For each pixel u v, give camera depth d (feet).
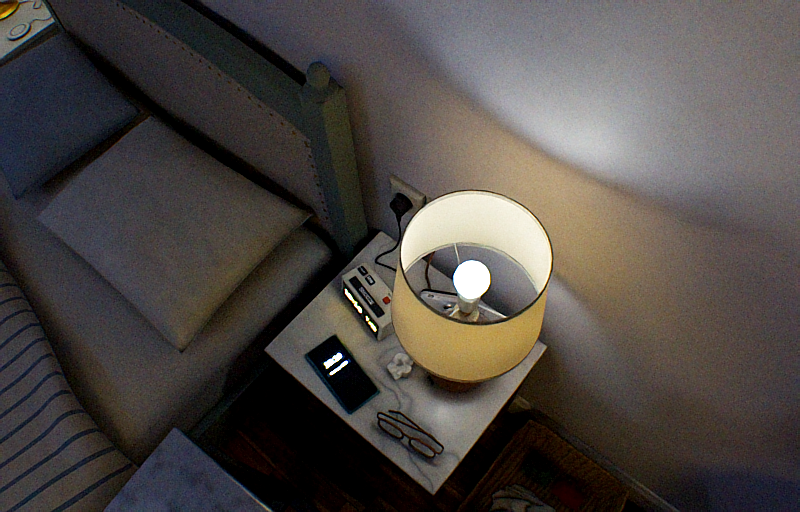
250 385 4.104
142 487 2.208
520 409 4.868
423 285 3.714
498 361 2.386
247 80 3.272
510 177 2.626
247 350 3.968
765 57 1.371
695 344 2.516
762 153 1.586
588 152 2.145
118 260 3.724
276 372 4.356
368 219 4.231
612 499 4.328
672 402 3.045
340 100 2.918
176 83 4.221
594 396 3.727
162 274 3.638
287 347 3.526
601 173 2.177
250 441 5.112
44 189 4.625
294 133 3.321
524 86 2.128
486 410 3.259
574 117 2.063
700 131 1.702
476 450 4.986
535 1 1.793
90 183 4.056
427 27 2.256
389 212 3.874
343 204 3.606
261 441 5.109
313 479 4.909
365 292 3.452
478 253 3.406
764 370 2.275
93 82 4.729
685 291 2.309
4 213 4.524
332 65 2.982
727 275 2.059
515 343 2.308
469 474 4.874
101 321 3.916
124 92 5.322
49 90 4.654
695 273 2.186
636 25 1.595
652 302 2.533
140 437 3.529
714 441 3.013
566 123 2.115
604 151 2.079
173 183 3.982
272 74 3.126
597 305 2.890
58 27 5.926
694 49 1.513
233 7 3.250
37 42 5.817
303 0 2.708
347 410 3.271
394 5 2.290
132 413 3.569
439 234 2.743
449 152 2.830
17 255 4.252
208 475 2.233
